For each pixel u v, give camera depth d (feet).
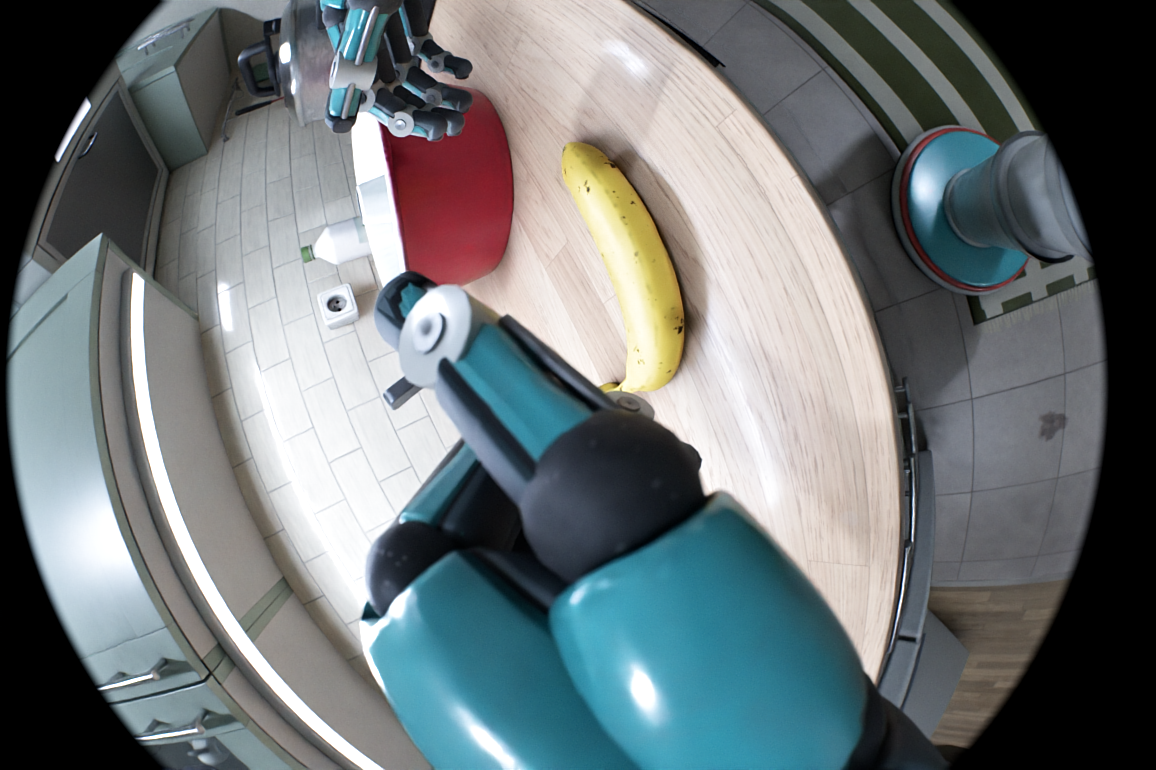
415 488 1.735
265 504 1.264
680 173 0.392
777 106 1.654
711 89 0.277
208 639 0.415
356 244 1.531
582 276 0.689
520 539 0.165
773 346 0.396
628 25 0.286
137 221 0.677
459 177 0.618
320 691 0.790
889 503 0.280
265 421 1.371
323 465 1.503
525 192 0.716
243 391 1.323
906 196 1.022
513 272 0.935
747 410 0.475
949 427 1.362
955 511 1.293
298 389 1.513
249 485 1.236
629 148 0.436
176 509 0.569
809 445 0.391
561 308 0.809
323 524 1.418
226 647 0.462
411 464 1.761
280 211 1.568
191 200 1.131
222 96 1.163
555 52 0.415
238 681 0.408
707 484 0.618
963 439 1.229
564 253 0.704
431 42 0.213
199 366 1.127
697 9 1.466
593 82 0.405
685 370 0.561
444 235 0.686
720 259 0.412
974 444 1.119
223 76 1.026
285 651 0.790
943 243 0.889
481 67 0.591
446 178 0.597
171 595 0.368
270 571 1.099
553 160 0.587
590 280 0.674
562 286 0.766
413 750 0.958
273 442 1.374
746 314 0.415
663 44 0.276
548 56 0.432
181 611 0.372
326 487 1.483
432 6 0.559
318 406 1.558
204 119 0.959
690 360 0.542
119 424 0.399
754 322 0.408
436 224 0.648
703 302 0.471
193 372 1.047
